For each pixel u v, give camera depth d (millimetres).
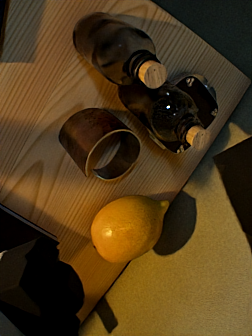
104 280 450
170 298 389
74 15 271
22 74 278
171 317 379
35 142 314
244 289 326
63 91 301
